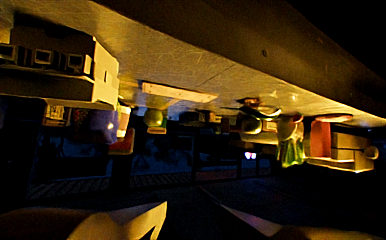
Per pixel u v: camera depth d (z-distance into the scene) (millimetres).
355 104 355
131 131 513
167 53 163
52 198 2952
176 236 2019
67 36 143
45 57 140
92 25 130
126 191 3547
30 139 2785
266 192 4249
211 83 244
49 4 115
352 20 723
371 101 408
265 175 6153
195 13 146
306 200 3772
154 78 240
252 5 198
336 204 3864
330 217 3141
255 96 299
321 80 277
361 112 382
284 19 233
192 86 265
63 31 142
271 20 217
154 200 3220
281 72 216
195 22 146
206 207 3073
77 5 112
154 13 126
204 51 154
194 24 145
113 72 176
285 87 240
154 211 75
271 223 61
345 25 741
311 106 350
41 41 142
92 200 3062
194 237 2146
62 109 458
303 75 246
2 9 127
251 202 3487
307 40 267
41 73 132
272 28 218
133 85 284
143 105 484
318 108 365
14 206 2690
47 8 119
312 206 3580
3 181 2649
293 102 325
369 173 6126
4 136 2639
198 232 2258
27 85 137
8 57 131
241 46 177
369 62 773
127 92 338
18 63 132
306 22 266
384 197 4908
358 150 616
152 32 132
